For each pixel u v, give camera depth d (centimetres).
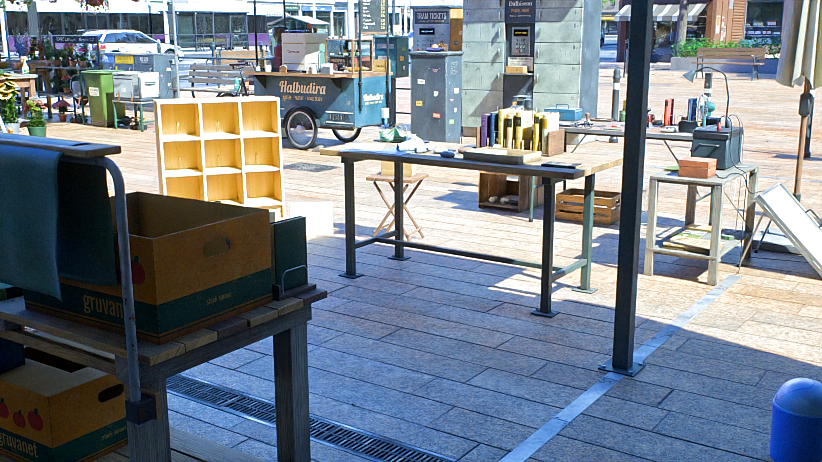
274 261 235.5
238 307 222.9
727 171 532.8
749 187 560.4
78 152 184.4
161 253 199.2
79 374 258.7
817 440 293.1
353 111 1030.7
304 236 242.6
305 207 630.1
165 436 209.9
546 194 444.3
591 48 1109.2
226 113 690.4
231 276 219.3
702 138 538.5
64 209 207.8
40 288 199.0
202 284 211.2
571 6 1081.2
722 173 525.6
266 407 347.9
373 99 1055.8
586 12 1083.5
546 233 448.3
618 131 618.1
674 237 538.0
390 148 514.2
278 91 1091.1
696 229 569.2
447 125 1022.8
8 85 1063.2
